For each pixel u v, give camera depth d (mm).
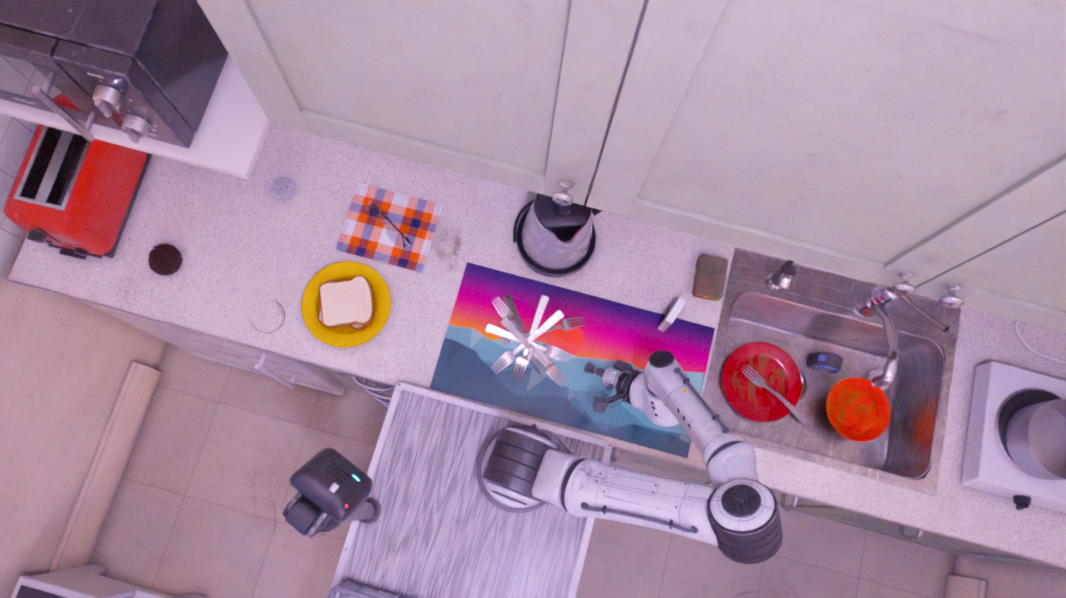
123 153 1718
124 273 1774
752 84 870
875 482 1725
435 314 1779
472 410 1666
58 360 2066
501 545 1603
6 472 1974
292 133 1871
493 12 870
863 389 1922
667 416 1542
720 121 962
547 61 935
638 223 1850
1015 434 1638
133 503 2521
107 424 2393
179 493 2534
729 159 1046
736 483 1233
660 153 1081
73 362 2136
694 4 756
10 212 1606
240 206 1823
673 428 1736
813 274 1833
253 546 2504
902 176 972
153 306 1759
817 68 813
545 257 1733
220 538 2505
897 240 1144
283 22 1011
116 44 1131
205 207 1819
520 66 962
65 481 2253
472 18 891
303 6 961
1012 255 1076
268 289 1778
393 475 1628
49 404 2078
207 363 2637
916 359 1892
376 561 1586
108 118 1316
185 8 1226
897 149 918
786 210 1147
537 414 1732
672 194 1197
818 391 1952
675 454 1722
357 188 1841
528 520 1617
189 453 2565
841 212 1107
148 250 1789
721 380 1950
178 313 1757
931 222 1065
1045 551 1704
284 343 1750
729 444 1310
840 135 921
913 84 797
